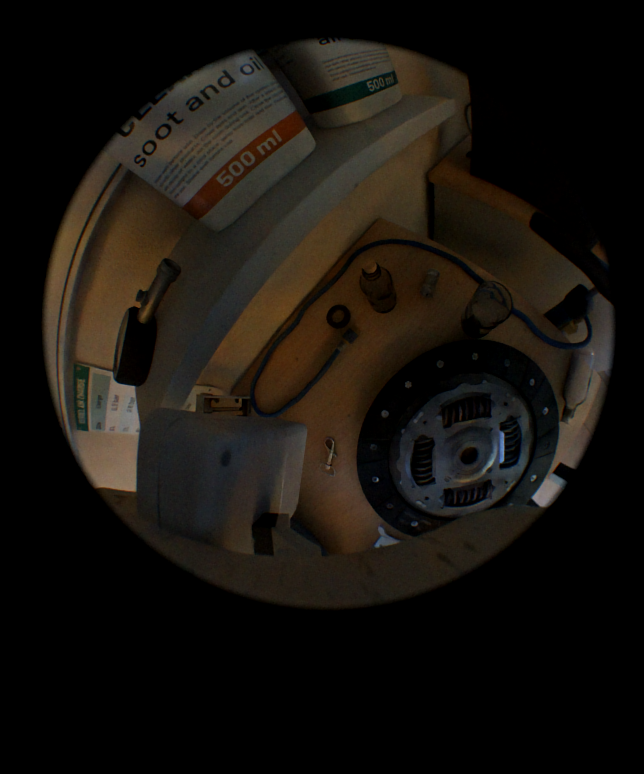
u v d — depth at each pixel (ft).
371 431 0.703
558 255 0.612
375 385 0.806
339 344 0.882
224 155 0.197
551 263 0.702
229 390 1.143
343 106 0.237
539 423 0.407
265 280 0.280
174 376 0.252
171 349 0.275
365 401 0.802
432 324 0.778
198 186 0.212
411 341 0.797
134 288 0.450
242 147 0.203
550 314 0.543
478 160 0.709
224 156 0.199
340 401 0.847
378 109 0.255
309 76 0.172
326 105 0.241
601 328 0.458
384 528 0.542
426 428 0.607
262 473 0.198
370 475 0.640
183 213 0.447
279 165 0.261
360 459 0.680
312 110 0.267
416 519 0.489
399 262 0.927
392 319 0.861
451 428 0.567
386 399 0.721
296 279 0.984
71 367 0.309
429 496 0.502
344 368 0.887
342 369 0.890
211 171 0.205
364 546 0.539
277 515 0.185
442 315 0.768
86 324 0.337
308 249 0.911
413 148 0.844
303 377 0.960
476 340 0.633
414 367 0.713
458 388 0.602
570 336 0.822
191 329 0.256
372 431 0.702
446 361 0.666
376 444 0.677
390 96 0.240
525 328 0.577
